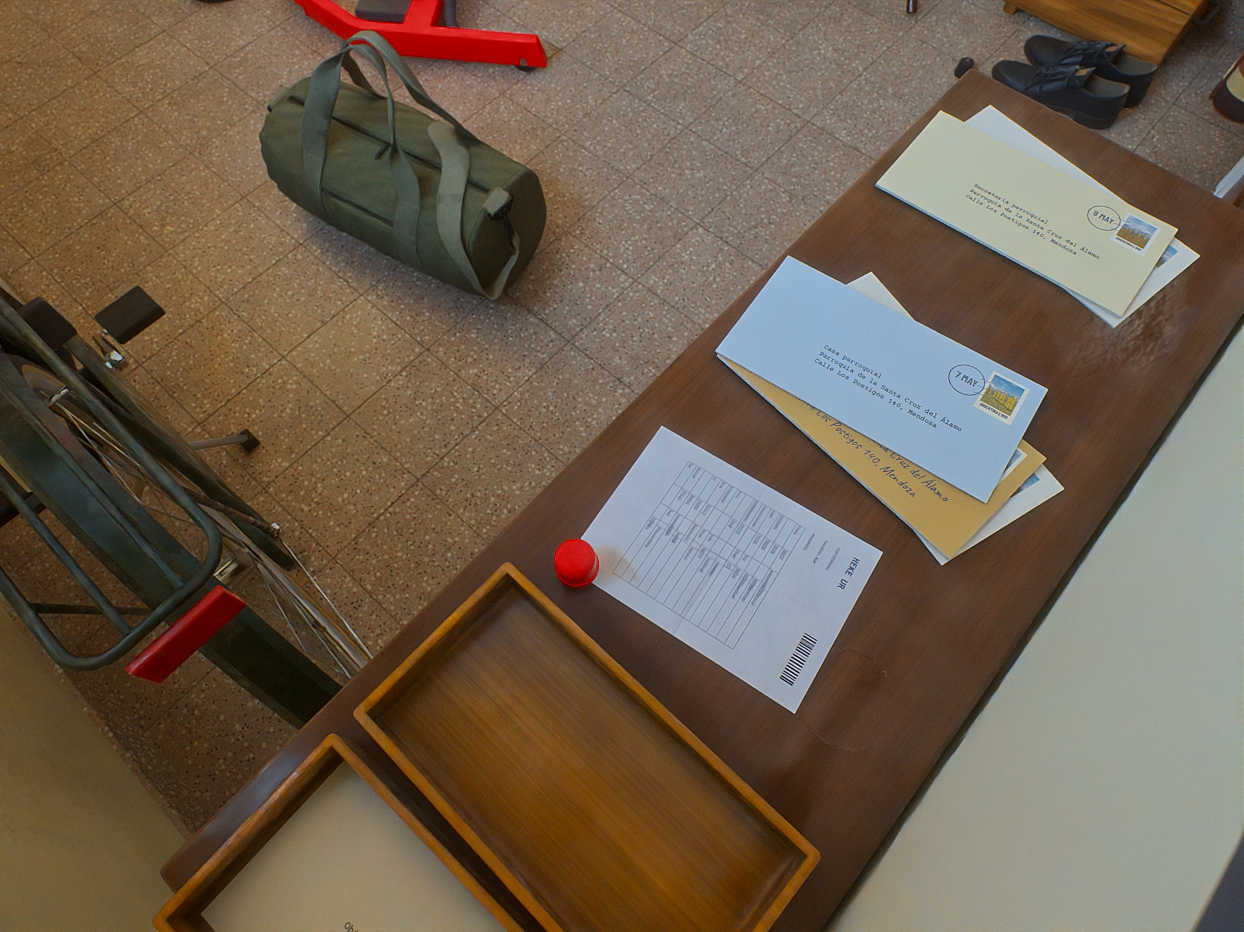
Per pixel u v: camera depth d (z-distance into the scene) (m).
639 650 0.509
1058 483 0.553
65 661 0.530
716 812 0.464
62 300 1.618
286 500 1.424
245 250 1.667
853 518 0.546
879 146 1.770
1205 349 0.600
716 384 0.592
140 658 0.542
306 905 0.444
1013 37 1.917
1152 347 0.602
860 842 0.461
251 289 1.624
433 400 1.508
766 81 1.862
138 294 1.351
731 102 1.834
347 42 1.289
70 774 0.997
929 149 0.684
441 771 0.475
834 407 0.574
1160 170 0.677
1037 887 0.280
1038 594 0.522
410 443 1.469
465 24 1.960
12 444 0.664
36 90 1.879
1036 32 1.923
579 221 1.689
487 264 1.473
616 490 0.556
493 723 0.487
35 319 0.779
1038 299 0.622
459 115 1.827
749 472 0.562
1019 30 1.927
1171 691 0.295
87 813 0.955
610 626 0.516
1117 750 0.300
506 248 1.497
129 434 0.608
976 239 0.643
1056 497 0.551
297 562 1.009
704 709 0.493
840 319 0.607
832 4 1.975
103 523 0.648
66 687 1.190
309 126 1.441
